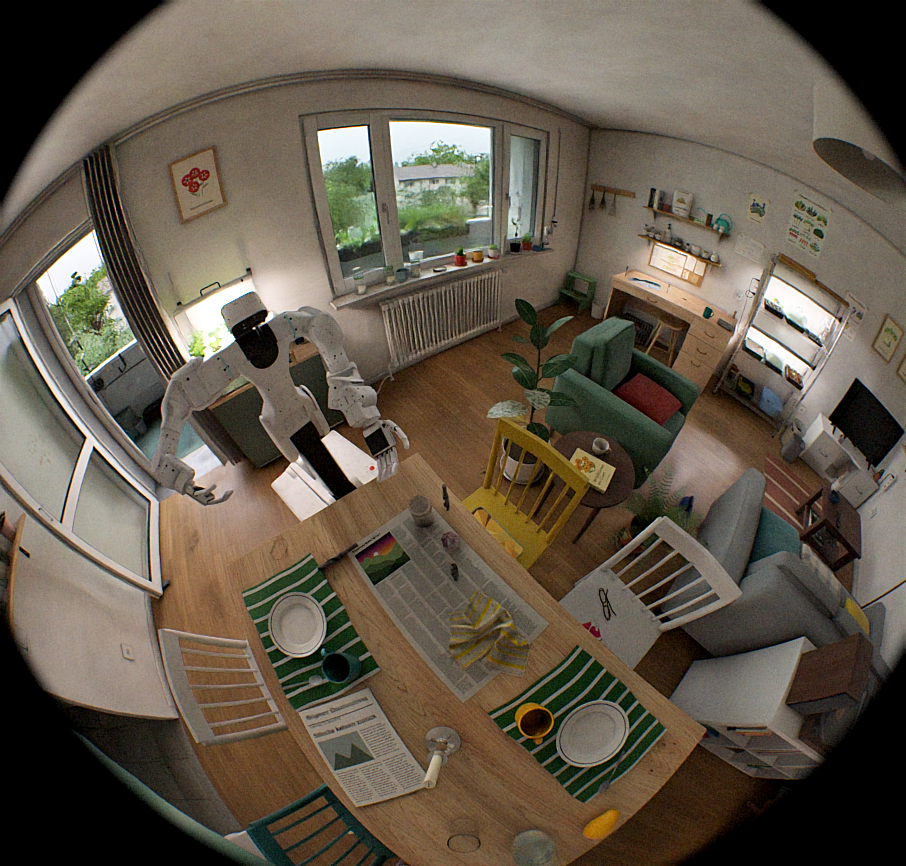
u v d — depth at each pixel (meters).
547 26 0.466
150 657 0.634
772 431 1.942
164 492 1.621
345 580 0.719
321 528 0.836
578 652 0.555
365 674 0.525
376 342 2.354
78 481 0.675
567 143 2.206
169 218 0.844
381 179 1.578
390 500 0.919
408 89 1.187
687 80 0.532
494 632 0.610
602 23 0.349
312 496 1.321
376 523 0.858
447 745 0.386
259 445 1.730
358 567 0.750
